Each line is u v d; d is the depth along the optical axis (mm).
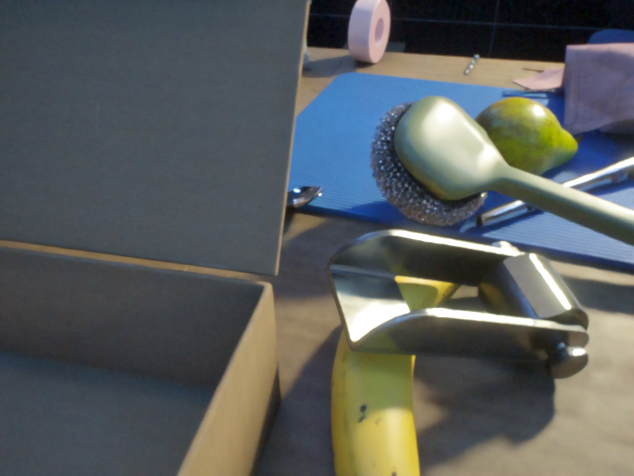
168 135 208
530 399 234
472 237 332
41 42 218
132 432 218
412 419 198
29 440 216
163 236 207
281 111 200
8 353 254
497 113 356
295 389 239
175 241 206
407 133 304
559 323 228
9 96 220
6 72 221
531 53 3110
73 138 215
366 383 203
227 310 207
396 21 3196
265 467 209
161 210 207
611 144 435
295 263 315
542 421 225
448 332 208
